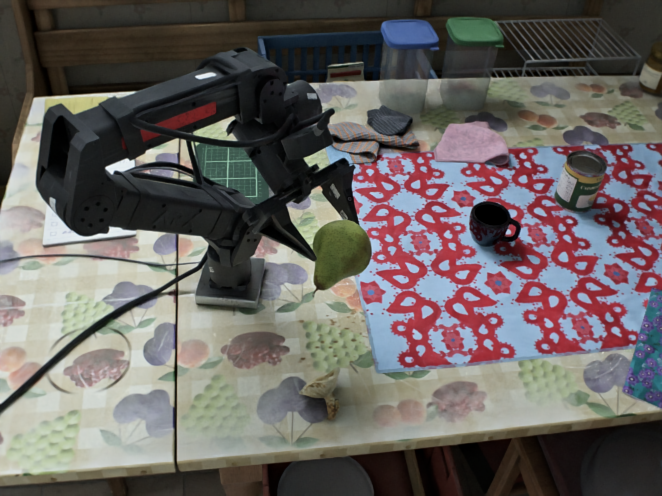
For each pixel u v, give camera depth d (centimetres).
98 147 69.3
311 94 90.1
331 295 104.3
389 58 184.1
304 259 109.4
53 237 110.0
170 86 77.4
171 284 102.9
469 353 97.6
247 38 183.7
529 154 131.0
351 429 88.5
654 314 102.9
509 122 138.4
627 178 127.2
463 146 131.2
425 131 134.9
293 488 158.8
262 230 88.2
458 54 202.0
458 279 107.5
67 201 71.9
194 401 90.5
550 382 94.7
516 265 110.1
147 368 93.9
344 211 91.3
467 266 109.5
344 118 136.9
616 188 124.9
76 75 190.4
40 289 103.0
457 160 128.2
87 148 68.4
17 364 93.4
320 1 184.8
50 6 170.2
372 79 188.0
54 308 100.5
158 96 75.7
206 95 77.4
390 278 107.1
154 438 86.5
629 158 131.6
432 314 102.4
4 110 194.8
